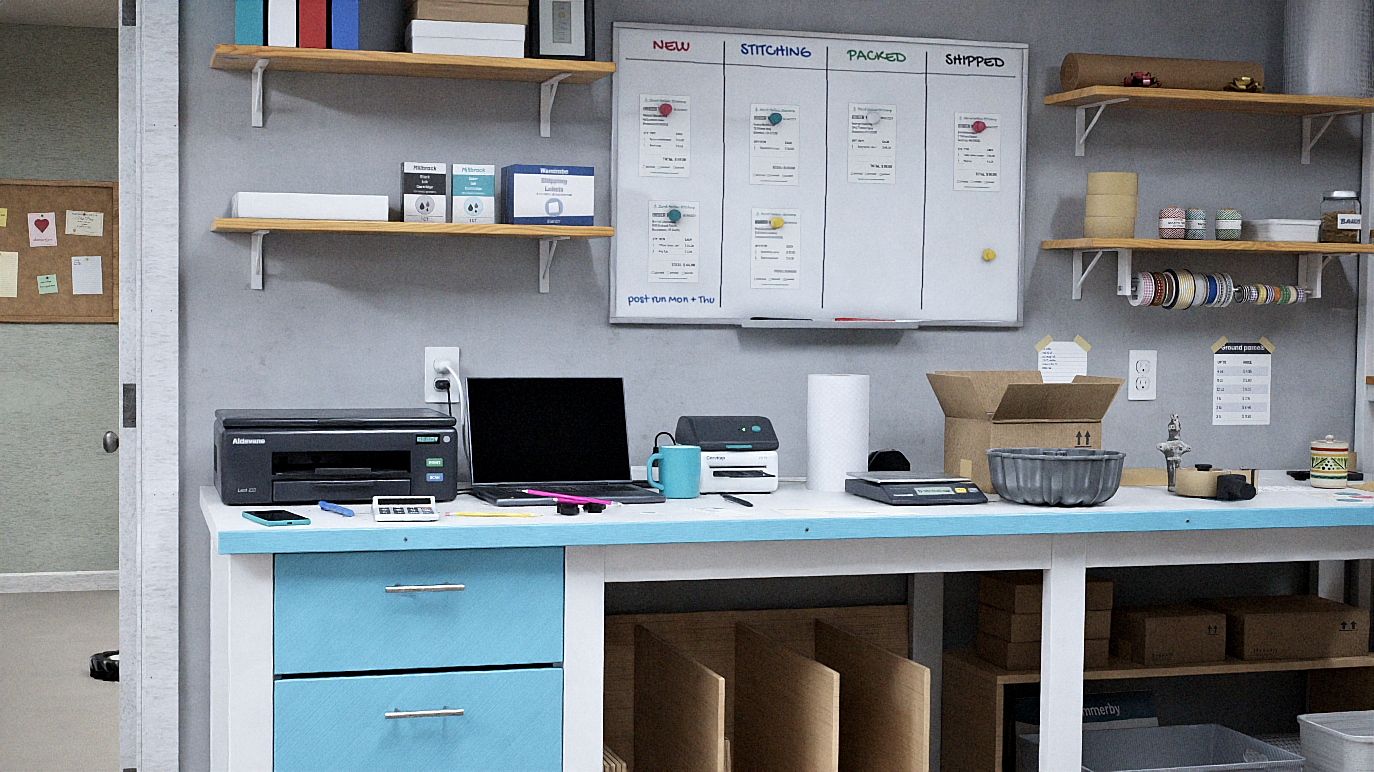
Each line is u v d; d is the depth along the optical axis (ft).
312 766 10.526
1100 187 13.709
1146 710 13.738
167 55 12.326
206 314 12.517
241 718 10.407
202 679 12.619
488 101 12.969
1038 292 14.178
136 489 12.611
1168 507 11.932
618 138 13.182
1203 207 14.529
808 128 13.564
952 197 13.897
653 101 13.236
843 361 13.773
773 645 12.674
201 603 12.594
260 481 11.368
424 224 12.097
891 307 13.804
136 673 12.885
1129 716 13.671
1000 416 12.605
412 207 12.370
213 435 12.565
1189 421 14.581
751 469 12.399
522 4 12.321
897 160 13.764
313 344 12.718
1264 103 13.843
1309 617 13.753
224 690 12.436
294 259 12.658
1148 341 14.451
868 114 13.673
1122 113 14.302
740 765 13.350
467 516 10.989
